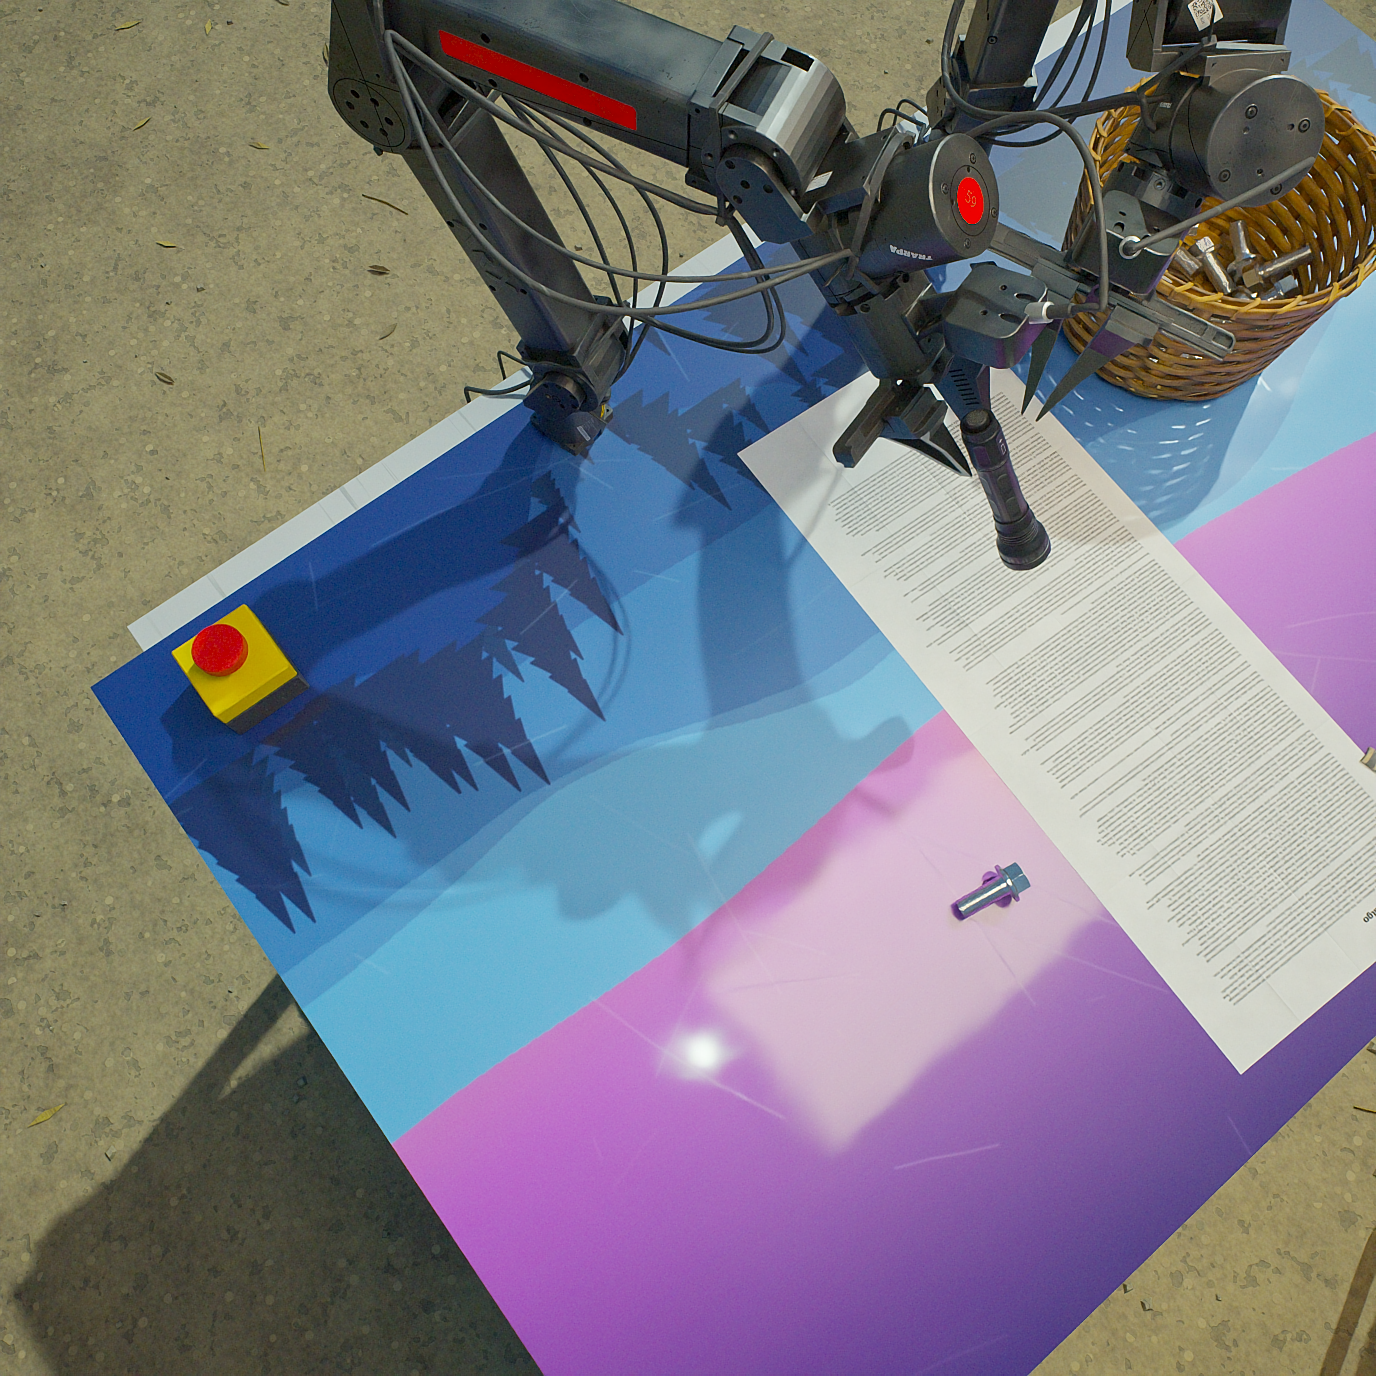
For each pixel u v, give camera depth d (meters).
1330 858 0.899
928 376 0.685
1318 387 1.036
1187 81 0.619
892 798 0.913
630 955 0.873
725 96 0.585
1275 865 0.897
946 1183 0.823
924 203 0.583
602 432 1.017
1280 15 0.605
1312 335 1.054
